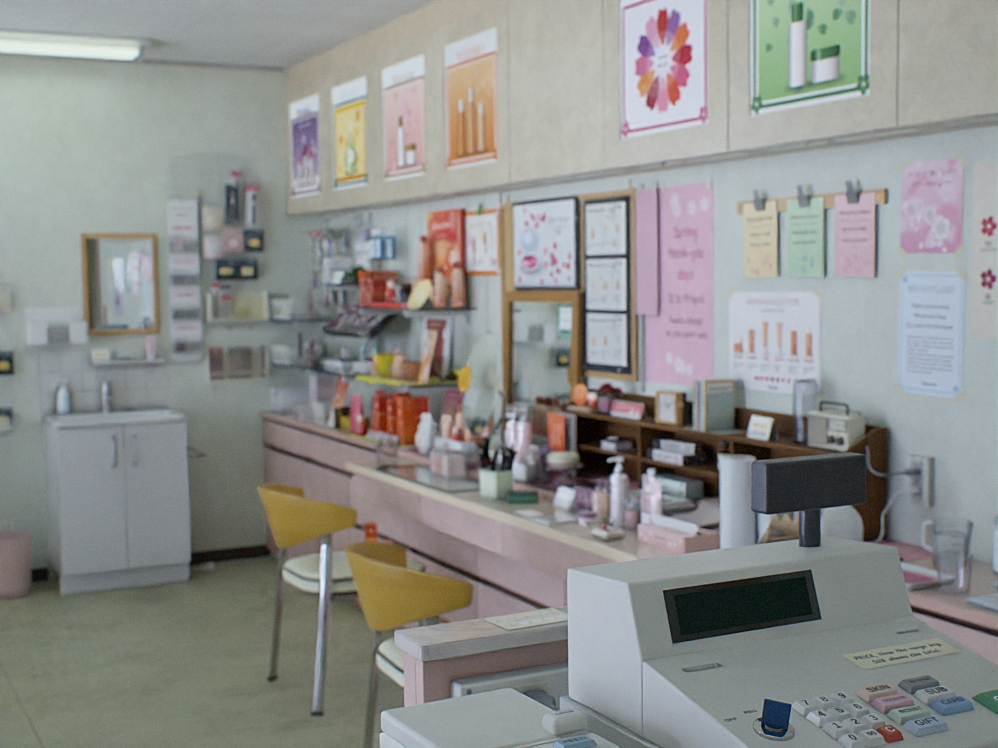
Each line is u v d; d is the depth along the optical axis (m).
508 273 5.179
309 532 4.451
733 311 3.943
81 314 6.492
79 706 4.563
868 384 3.455
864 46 3.131
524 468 4.384
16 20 5.541
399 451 5.285
